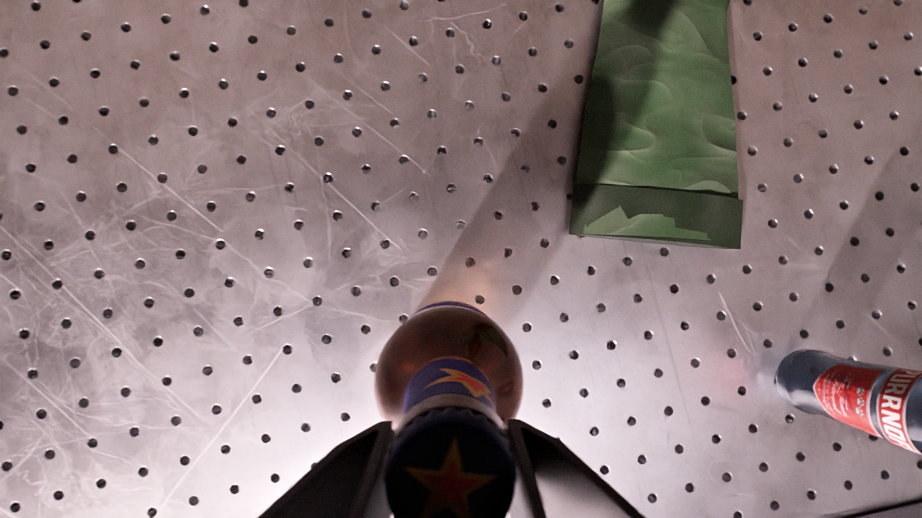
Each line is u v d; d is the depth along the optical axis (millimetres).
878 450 332
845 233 338
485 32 336
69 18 325
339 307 322
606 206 315
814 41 345
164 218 321
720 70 328
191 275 319
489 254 328
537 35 337
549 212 331
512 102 334
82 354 314
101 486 313
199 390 316
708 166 320
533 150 333
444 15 335
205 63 327
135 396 314
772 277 335
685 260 333
